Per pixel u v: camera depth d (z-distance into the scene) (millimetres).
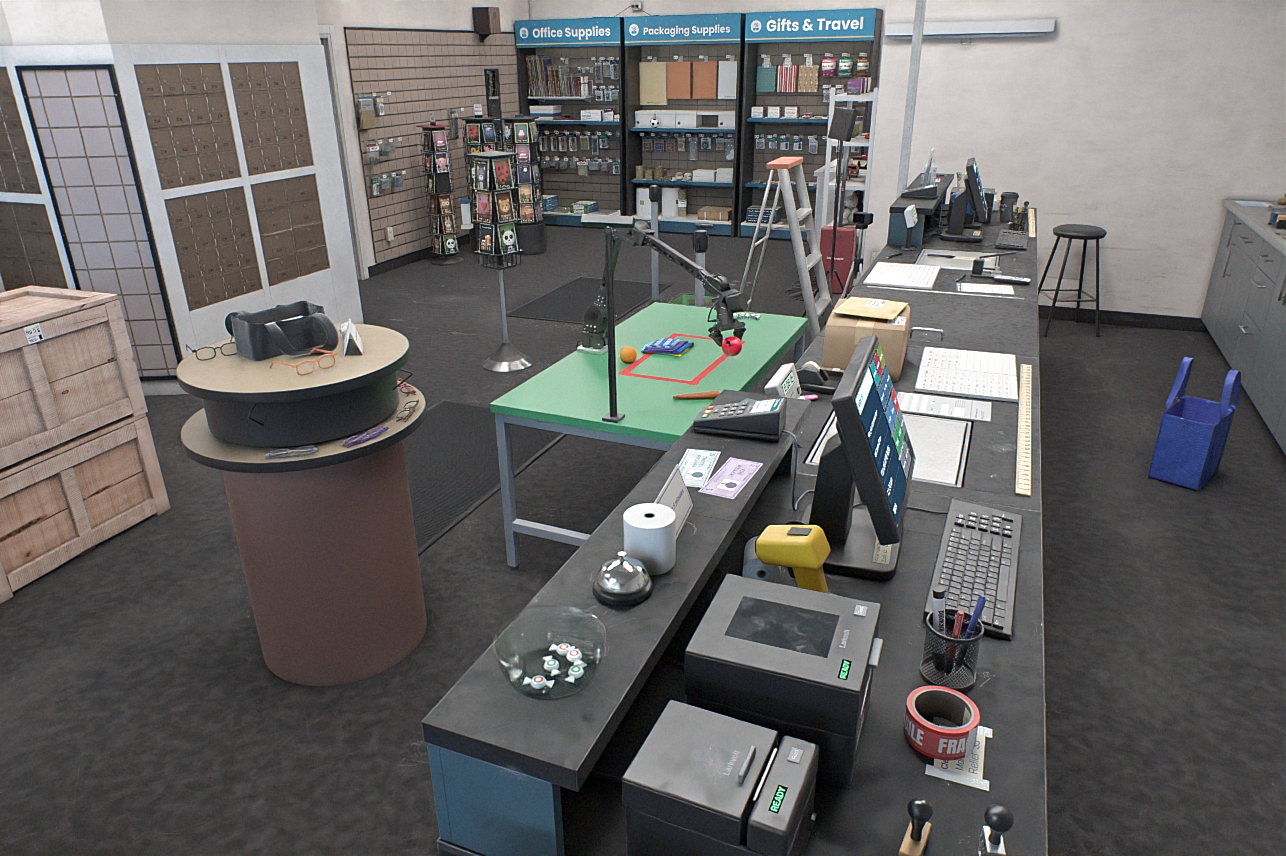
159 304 5018
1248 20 5354
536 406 3085
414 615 2929
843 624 1199
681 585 1263
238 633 3049
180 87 4907
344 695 2743
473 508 3854
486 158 5099
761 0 8879
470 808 1036
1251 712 2609
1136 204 5947
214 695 2752
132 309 5020
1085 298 6287
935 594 1317
